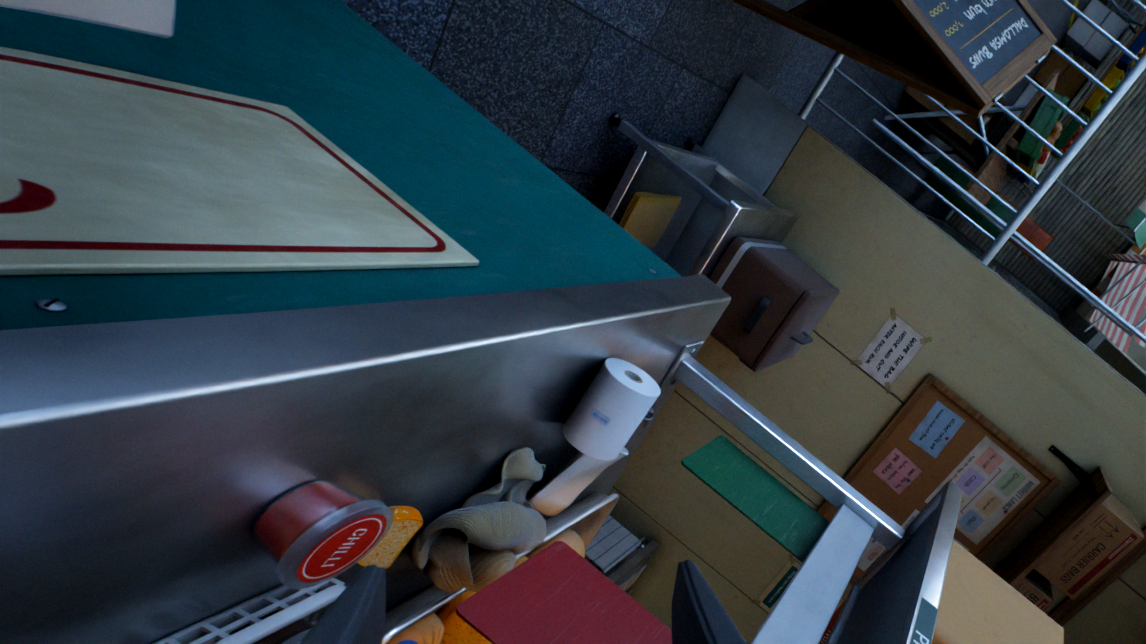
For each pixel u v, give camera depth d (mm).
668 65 1844
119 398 245
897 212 2219
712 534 2775
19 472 232
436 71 1261
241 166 416
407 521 425
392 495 439
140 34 472
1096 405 2247
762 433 768
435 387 397
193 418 272
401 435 401
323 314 340
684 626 121
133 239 322
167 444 271
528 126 1556
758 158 2275
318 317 336
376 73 682
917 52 1784
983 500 2430
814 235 2308
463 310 419
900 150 4785
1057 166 2198
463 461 490
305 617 435
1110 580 2396
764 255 1879
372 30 775
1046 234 7632
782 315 1881
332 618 92
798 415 2522
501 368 447
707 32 1891
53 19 425
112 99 391
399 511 425
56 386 235
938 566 573
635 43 1670
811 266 2342
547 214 675
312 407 323
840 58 2267
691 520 2779
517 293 477
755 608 2832
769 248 2008
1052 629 730
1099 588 2415
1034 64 1844
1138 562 2372
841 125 3375
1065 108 2151
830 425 2503
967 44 1662
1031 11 1848
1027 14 1841
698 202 2279
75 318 280
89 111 372
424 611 555
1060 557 2204
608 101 1735
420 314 389
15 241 284
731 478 714
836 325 2384
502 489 542
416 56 1209
